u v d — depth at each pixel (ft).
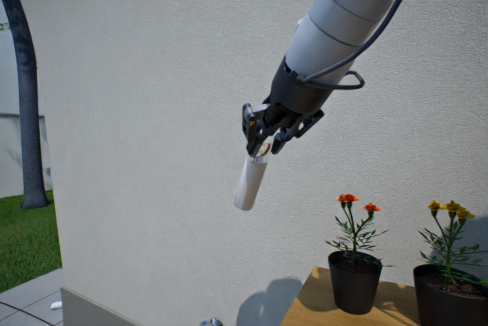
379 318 1.405
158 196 2.918
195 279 2.787
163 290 3.061
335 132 1.915
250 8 2.124
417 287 1.316
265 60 2.114
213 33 2.321
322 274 1.879
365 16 0.780
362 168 1.855
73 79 3.458
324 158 1.974
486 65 1.483
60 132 3.771
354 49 0.877
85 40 3.235
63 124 3.706
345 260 1.590
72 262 4.055
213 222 2.579
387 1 0.759
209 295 2.715
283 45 2.028
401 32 1.648
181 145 2.664
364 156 1.840
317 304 1.545
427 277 1.368
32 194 14.848
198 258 2.731
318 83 0.947
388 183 1.787
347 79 1.836
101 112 3.237
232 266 2.525
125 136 3.068
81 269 3.943
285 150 2.118
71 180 3.772
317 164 2.005
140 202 3.078
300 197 2.104
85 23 3.196
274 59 2.076
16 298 6.414
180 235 2.821
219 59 2.323
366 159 1.836
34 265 7.992
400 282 1.821
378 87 1.749
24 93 14.461
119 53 2.953
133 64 2.861
